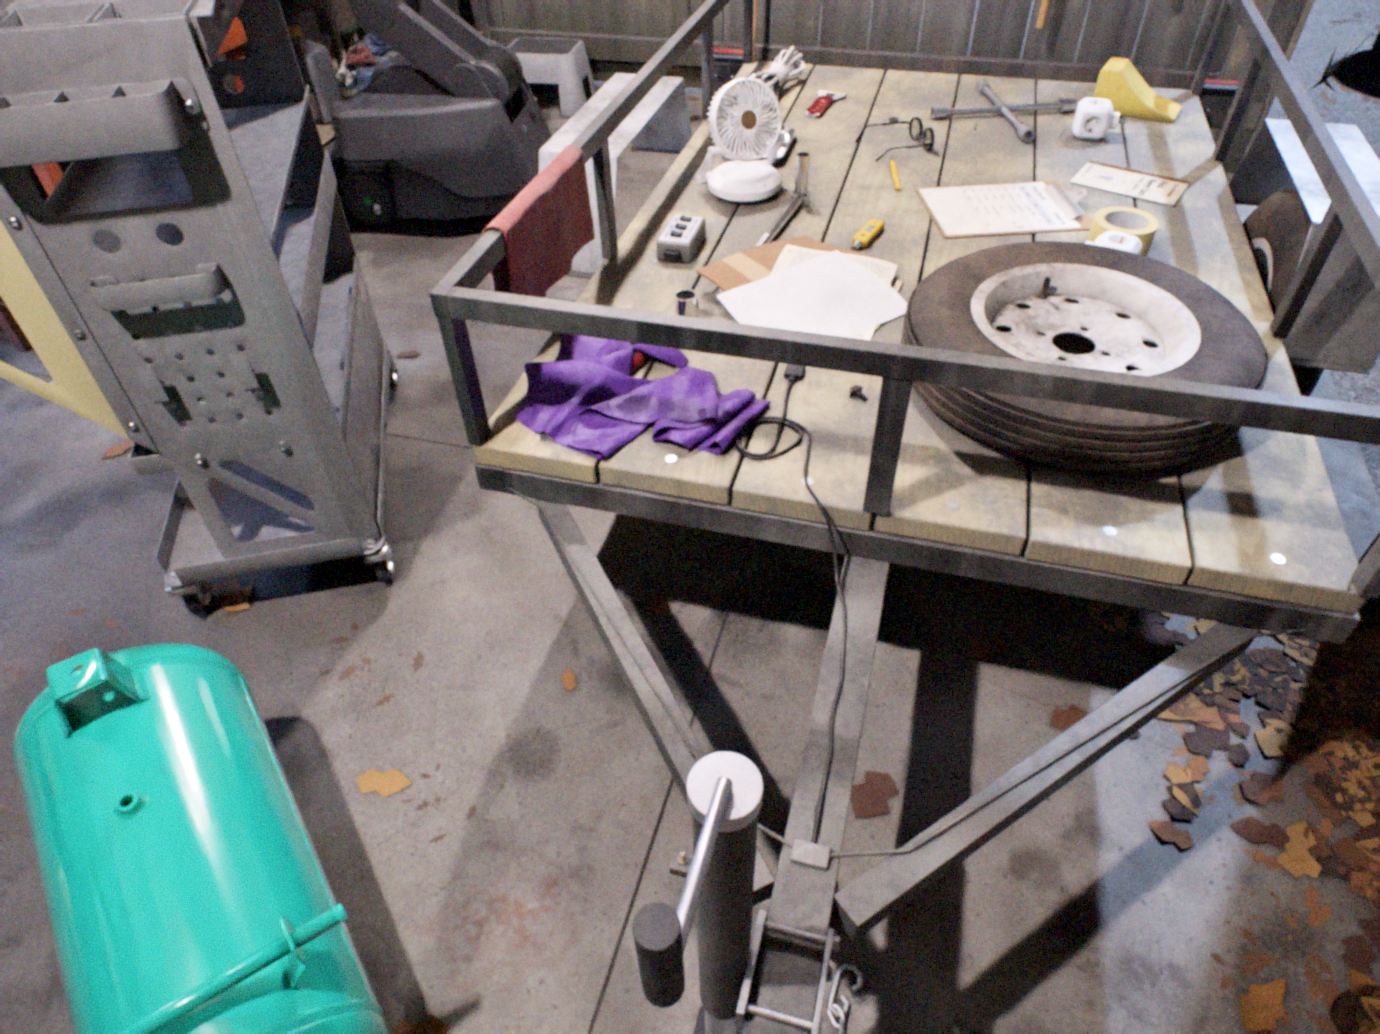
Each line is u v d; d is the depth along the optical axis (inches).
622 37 145.45
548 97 149.74
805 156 73.14
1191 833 54.73
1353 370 61.89
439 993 49.14
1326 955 49.48
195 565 63.97
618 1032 47.53
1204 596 45.56
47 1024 48.47
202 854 41.60
